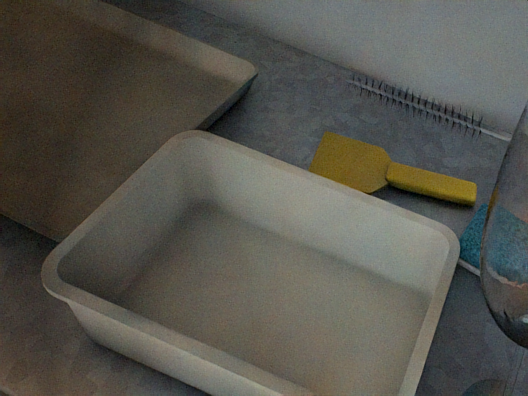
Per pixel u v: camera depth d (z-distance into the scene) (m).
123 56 0.744
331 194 0.546
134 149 0.631
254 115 0.711
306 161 0.670
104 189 0.585
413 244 0.545
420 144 0.729
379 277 0.567
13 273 0.503
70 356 0.461
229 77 0.749
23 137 0.614
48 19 0.771
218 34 0.822
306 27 0.868
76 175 0.591
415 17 0.797
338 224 0.560
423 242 0.541
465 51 0.796
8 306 0.481
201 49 0.752
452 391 0.499
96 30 0.773
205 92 0.723
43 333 0.470
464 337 0.540
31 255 0.518
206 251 0.551
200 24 0.831
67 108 0.658
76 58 0.724
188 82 0.731
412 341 0.523
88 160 0.608
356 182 0.647
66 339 0.470
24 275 0.503
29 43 0.728
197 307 0.508
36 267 0.511
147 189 0.519
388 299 0.550
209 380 0.438
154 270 0.526
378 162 0.678
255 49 0.812
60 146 0.615
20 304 0.484
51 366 0.453
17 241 0.526
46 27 0.758
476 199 0.676
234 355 0.483
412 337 0.526
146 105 0.686
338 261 0.571
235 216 0.587
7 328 0.467
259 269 0.548
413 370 0.427
